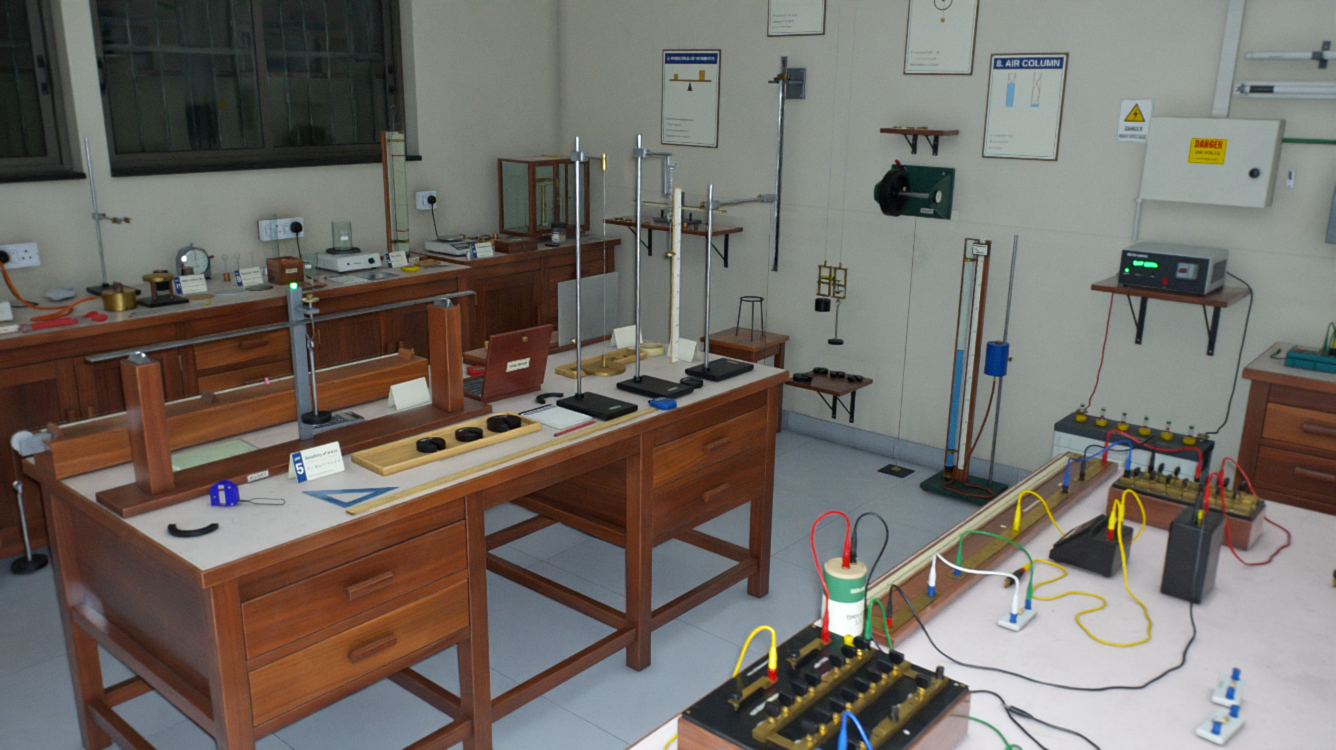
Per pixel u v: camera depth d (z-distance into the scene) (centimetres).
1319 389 327.9
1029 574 198.1
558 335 355.3
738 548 359.9
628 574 304.2
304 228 484.3
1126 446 373.2
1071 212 416.5
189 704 219.1
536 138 582.3
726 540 400.4
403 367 303.9
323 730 280.1
